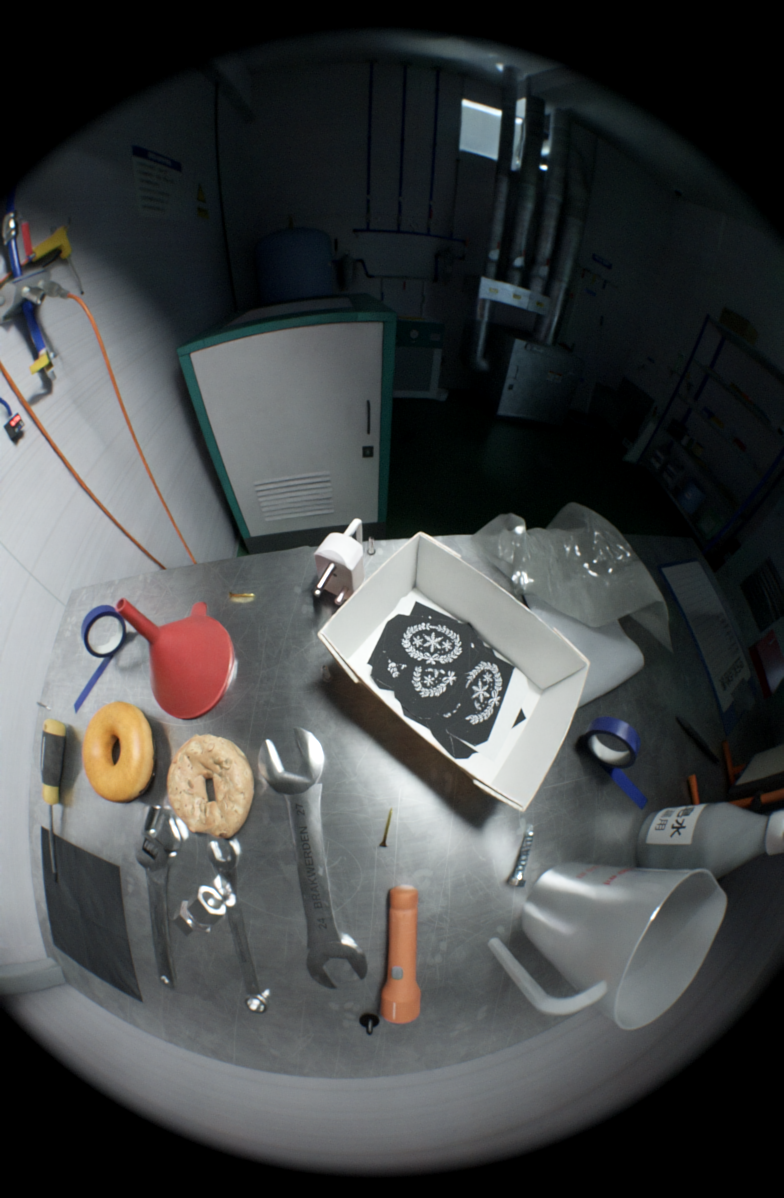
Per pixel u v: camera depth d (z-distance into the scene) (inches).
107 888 5.47
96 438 16.80
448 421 85.01
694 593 13.69
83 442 15.21
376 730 10.24
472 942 6.05
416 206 43.30
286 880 7.31
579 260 49.83
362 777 9.38
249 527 49.72
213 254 28.14
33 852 4.72
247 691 10.75
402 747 9.95
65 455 13.37
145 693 10.28
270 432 35.96
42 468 11.15
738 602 47.01
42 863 4.65
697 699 10.01
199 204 16.89
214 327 27.75
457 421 85.49
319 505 48.55
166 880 6.38
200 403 29.57
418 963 5.72
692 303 33.41
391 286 67.78
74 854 5.72
